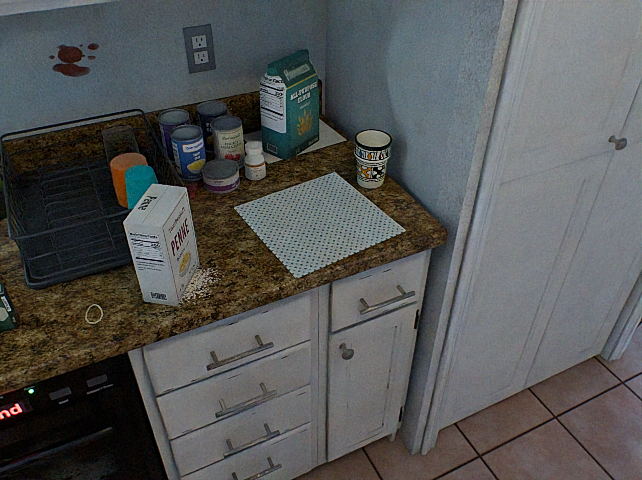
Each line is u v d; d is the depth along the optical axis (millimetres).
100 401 1092
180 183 1116
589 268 1666
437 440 1830
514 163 1207
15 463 1008
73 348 954
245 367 1211
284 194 1312
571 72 1134
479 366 1712
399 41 1216
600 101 1231
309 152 1465
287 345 1228
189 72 1408
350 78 1463
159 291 1014
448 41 1069
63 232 1190
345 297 1223
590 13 1063
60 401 1037
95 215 1240
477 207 1180
